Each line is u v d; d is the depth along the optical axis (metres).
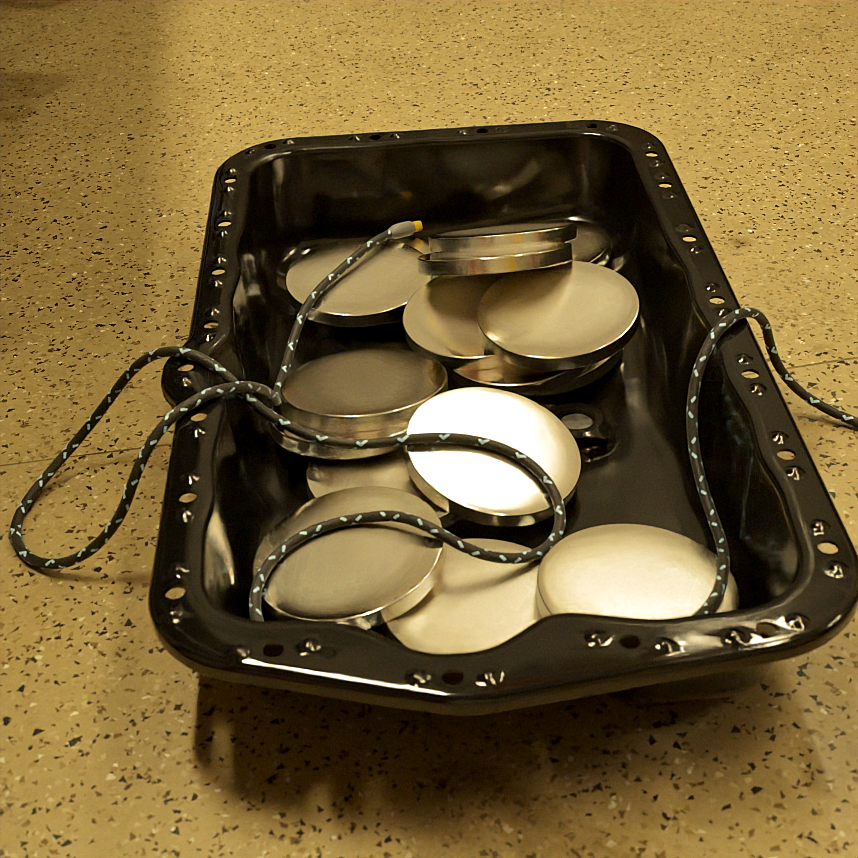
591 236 0.979
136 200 1.130
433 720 0.661
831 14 1.418
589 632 0.586
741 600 0.709
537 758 0.640
